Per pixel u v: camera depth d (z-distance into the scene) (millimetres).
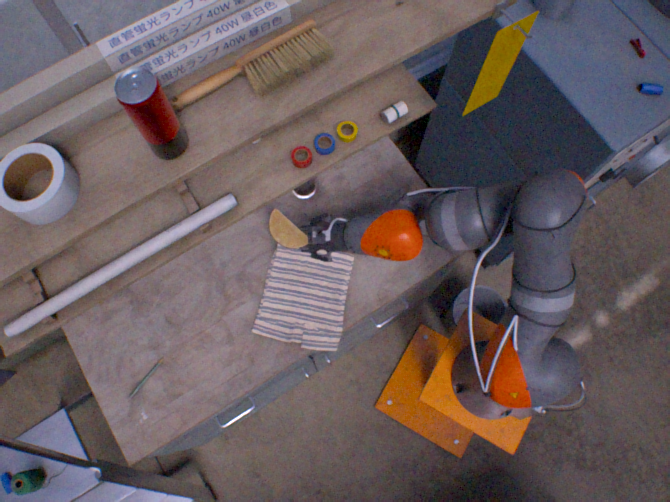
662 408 2216
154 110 629
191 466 2125
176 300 1485
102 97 740
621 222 2495
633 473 2130
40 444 1417
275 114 774
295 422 2189
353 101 1247
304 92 787
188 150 754
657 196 2542
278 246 1517
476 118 1728
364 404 2216
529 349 1069
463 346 1550
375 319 1698
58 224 716
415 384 2232
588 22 1365
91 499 1549
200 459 2135
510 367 1094
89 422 2172
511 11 1370
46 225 715
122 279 1102
